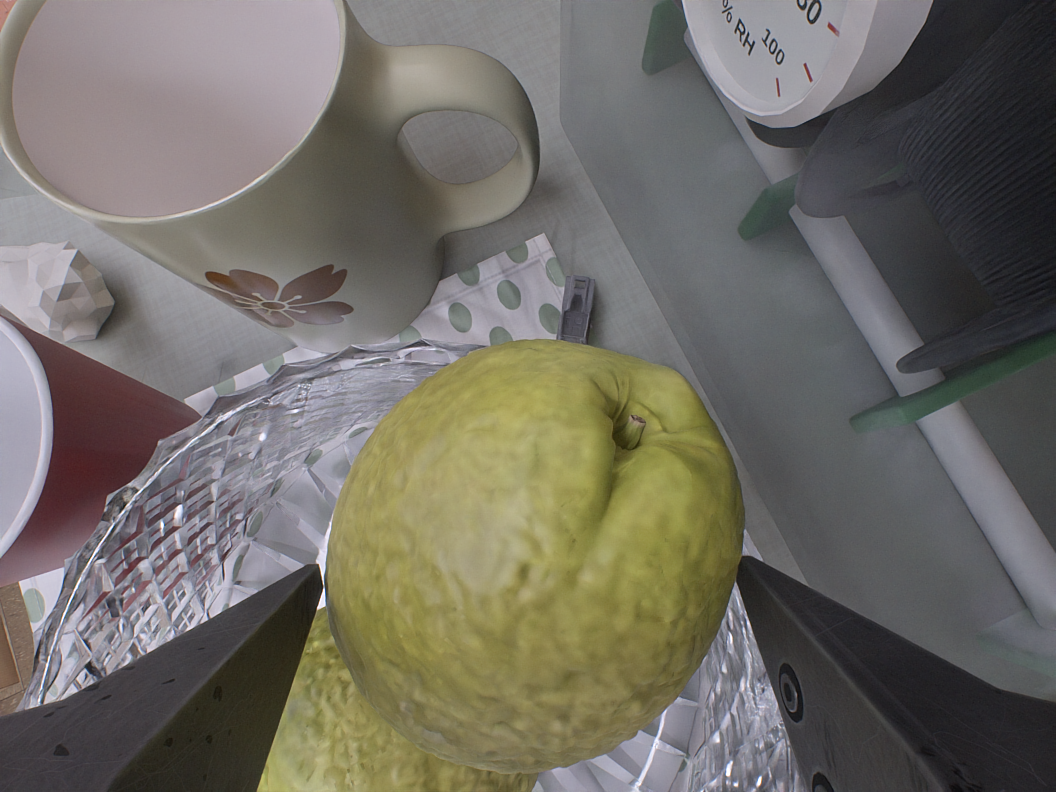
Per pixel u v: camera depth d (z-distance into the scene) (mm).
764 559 231
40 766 60
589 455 83
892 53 83
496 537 82
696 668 95
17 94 150
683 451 91
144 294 267
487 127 271
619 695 86
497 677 83
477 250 261
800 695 84
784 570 229
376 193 175
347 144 151
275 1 179
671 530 83
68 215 276
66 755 62
